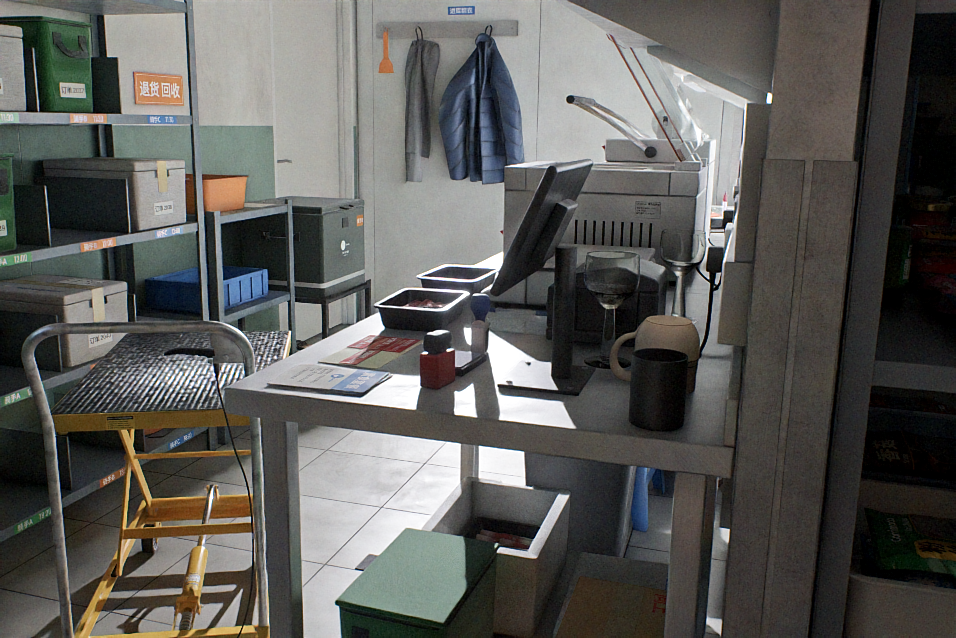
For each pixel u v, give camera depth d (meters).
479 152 4.896
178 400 1.898
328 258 3.874
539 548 1.824
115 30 3.229
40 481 2.672
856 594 1.104
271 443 1.276
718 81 1.802
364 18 5.077
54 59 2.480
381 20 5.048
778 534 1.020
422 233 5.235
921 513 1.367
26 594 2.310
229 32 3.915
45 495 2.606
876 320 0.972
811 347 0.967
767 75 1.022
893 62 0.916
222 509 2.583
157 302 3.402
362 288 4.196
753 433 1.005
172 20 3.534
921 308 1.273
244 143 4.098
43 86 2.473
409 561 1.615
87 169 2.842
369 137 5.215
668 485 3.077
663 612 1.537
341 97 5.129
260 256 3.914
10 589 2.333
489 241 5.119
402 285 5.342
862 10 0.891
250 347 1.662
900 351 1.025
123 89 3.294
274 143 4.355
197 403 1.878
